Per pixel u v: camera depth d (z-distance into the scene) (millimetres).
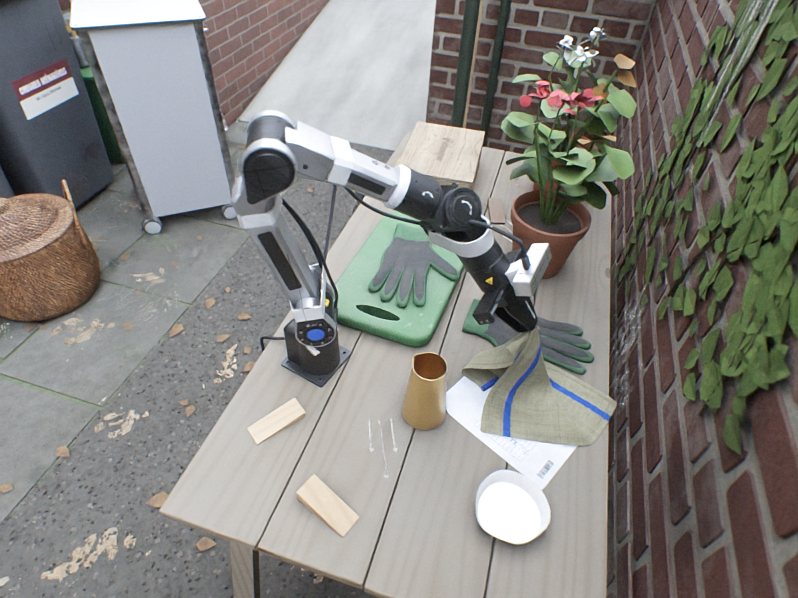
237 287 2090
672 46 1452
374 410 828
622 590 832
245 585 941
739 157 798
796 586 448
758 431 561
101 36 1736
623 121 1973
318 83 3337
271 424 794
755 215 683
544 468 768
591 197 955
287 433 791
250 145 564
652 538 765
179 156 2113
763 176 687
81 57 2329
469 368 892
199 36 1848
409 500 724
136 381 1740
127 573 1317
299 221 725
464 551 678
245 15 2967
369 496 725
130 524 1404
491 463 771
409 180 641
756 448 556
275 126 594
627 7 1954
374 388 858
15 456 1525
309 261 2227
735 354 641
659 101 1453
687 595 626
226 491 721
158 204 2214
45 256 1747
